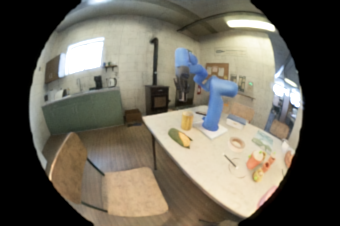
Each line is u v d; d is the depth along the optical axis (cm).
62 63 69.0
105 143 118.9
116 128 168.2
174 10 119.7
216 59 241.0
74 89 127.9
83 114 122.6
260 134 36.2
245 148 29.8
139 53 194.1
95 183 46.8
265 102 119.9
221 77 243.5
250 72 147.7
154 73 203.8
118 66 178.0
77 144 23.6
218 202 10.6
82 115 121.6
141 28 163.7
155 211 20.4
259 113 141.4
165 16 152.7
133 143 132.3
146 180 41.2
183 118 49.2
